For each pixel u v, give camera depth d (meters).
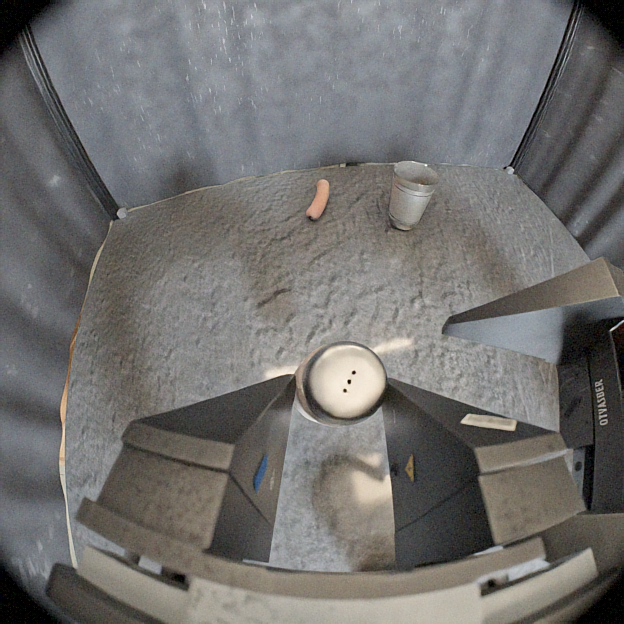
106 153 0.353
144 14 0.172
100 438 0.245
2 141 0.141
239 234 0.420
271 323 0.335
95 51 0.184
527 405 0.266
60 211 0.301
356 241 0.409
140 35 0.200
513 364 0.298
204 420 0.052
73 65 0.183
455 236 0.422
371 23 0.268
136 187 0.441
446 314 0.340
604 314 0.072
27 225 0.220
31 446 0.178
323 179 0.504
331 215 0.442
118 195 0.444
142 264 0.393
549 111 0.382
